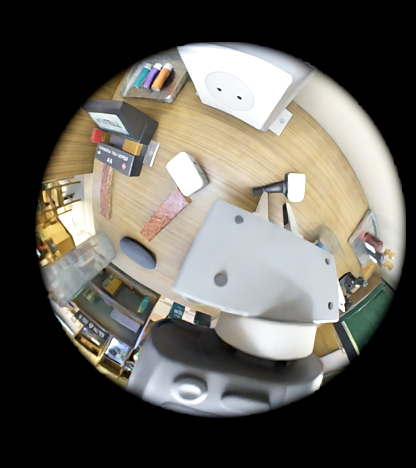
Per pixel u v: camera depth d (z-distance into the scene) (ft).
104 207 0.553
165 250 0.694
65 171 0.273
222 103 0.254
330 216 0.492
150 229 0.588
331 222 0.506
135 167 0.422
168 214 0.537
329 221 0.505
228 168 0.458
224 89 0.179
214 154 0.435
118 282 3.212
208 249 0.170
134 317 2.534
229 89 0.173
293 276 0.177
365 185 0.330
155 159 0.453
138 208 0.578
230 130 0.382
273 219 0.541
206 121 0.369
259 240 0.201
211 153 0.434
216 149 0.425
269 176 0.455
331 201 0.455
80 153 0.323
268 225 0.227
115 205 0.581
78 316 1.437
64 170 0.263
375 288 0.575
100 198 0.525
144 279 0.897
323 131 0.307
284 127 0.344
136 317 2.535
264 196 0.372
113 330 2.044
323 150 0.352
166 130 0.388
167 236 0.643
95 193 0.549
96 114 0.169
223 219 0.206
